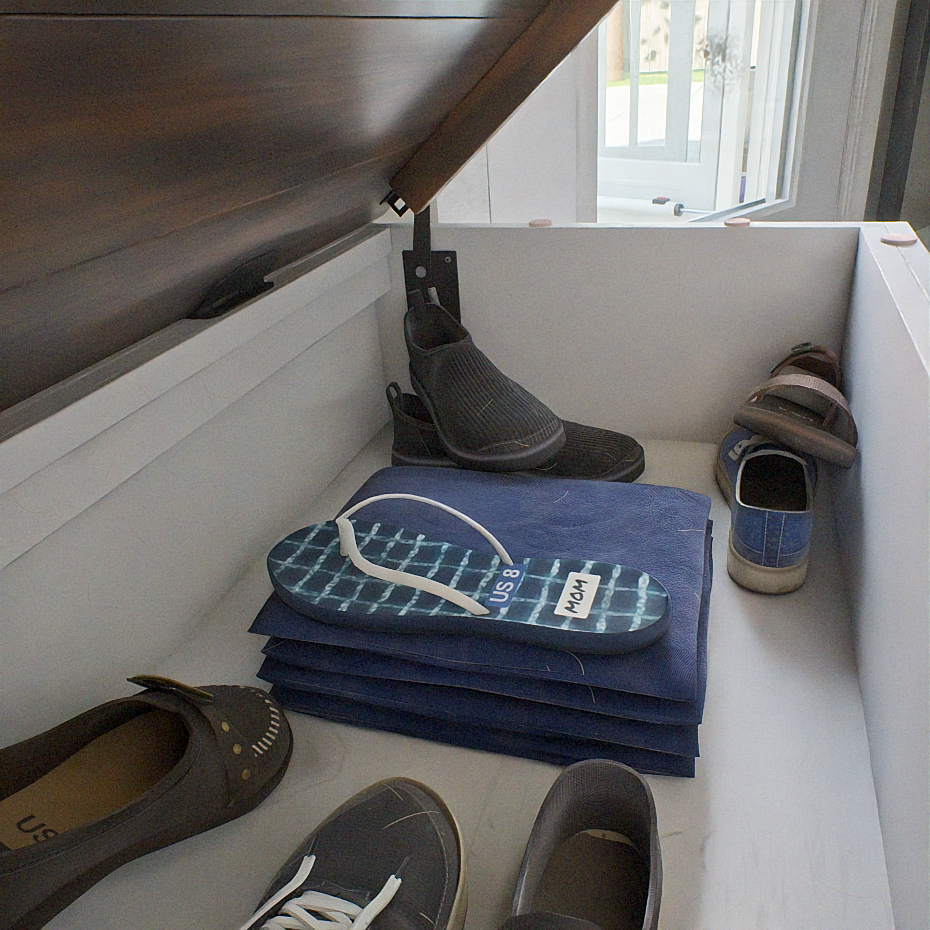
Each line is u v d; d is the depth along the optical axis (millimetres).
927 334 443
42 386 436
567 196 1072
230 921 390
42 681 461
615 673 430
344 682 487
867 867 393
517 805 438
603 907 364
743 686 506
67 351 420
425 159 691
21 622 444
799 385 588
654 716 430
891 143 1594
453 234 784
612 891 370
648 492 586
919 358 417
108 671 511
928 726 340
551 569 484
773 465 721
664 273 740
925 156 1797
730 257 717
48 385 443
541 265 771
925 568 368
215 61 282
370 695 481
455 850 386
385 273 813
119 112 261
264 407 657
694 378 776
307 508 739
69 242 313
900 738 386
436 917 355
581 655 440
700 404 786
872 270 591
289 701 502
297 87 361
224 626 593
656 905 326
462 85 617
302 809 445
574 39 616
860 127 1526
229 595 627
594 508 571
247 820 441
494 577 484
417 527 562
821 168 1503
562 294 778
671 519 550
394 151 628
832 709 484
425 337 805
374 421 864
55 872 319
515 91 645
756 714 485
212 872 414
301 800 450
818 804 427
